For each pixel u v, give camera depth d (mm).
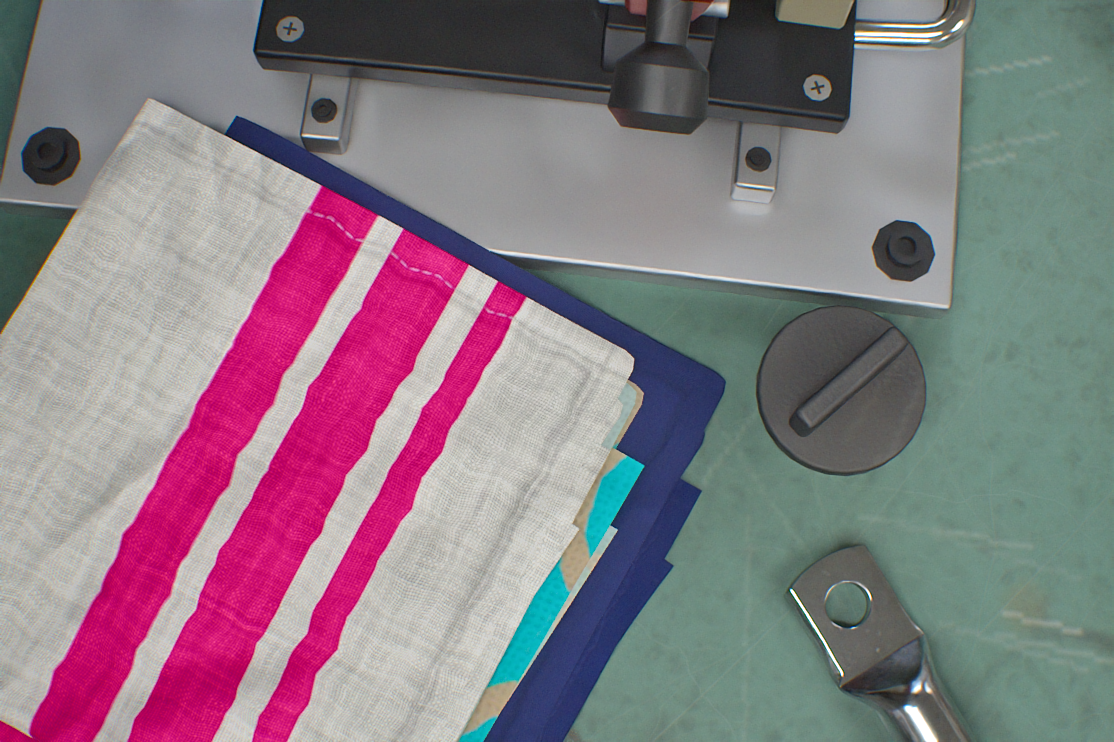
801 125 380
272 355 380
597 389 385
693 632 382
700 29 349
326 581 370
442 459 376
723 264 389
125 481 374
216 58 398
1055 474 390
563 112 396
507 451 377
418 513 374
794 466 390
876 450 364
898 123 396
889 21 377
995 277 399
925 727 362
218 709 365
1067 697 379
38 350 377
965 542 386
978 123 407
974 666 381
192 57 398
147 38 399
